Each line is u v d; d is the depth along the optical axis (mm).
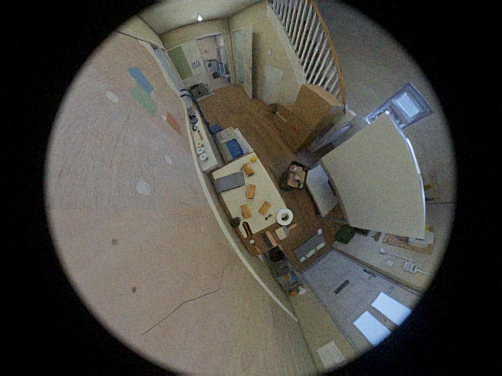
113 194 76
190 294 115
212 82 2667
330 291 525
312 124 938
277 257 1203
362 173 437
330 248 1306
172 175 361
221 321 91
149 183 206
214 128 1893
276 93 1492
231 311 148
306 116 940
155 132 286
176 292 92
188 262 200
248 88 1910
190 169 595
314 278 924
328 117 764
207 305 119
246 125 1896
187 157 614
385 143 189
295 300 644
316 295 593
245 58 1060
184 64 992
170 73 673
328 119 819
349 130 1185
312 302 486
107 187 63
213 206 666
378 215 332
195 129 899
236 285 301
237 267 444
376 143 248
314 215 1486
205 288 170
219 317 102
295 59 571
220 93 2313
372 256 441
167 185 302
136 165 164
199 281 176
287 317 307
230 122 1929
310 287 791
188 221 335
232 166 907
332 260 1036
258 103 2101
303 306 491
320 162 917
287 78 983
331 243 1332
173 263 150
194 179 598
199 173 710
